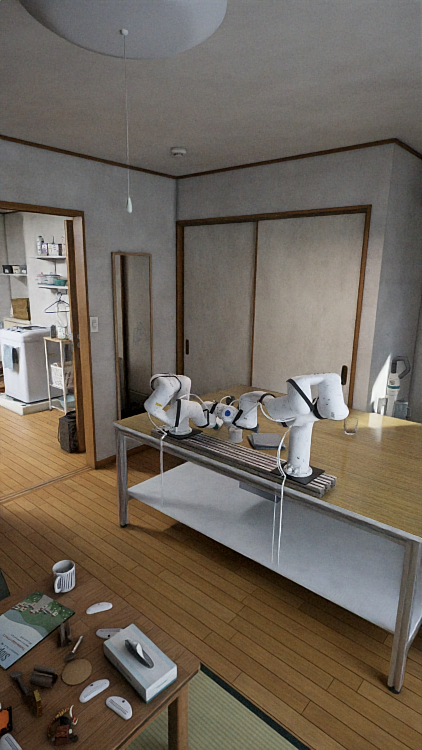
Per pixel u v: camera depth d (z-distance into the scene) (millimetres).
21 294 6638
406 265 3148
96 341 3470
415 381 3684
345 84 1887
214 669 1848
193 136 2649
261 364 3561
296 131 2523
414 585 1633
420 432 2608
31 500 3159
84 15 1181
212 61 1699
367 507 1762
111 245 3425
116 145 2872
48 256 4909
